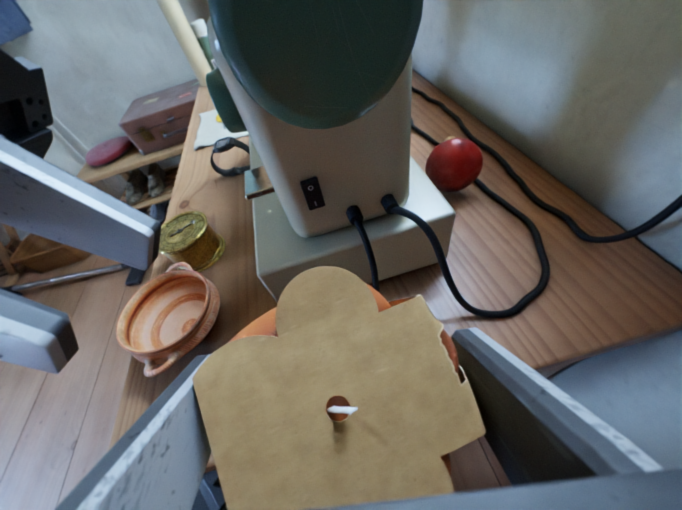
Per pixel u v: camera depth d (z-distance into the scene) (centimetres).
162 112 120.2
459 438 7.2
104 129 149.6
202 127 65.0
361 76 12.6
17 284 170.5
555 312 24.2
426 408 7.3
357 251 24.4
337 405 7.6
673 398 28.4
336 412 7.0
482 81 41.4
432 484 6.9
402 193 22.6
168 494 6.2
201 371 7.6
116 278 154.9
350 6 10.8
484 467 75.8
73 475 96.5
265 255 25.1
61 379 121.6
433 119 47.0
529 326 24.0
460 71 45.7
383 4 10.9
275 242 25.8
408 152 20.1
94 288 153.6
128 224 8.5
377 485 6.9
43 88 10.2
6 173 7.6
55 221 8.7
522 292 25.9
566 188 32.2
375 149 18.9
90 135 150.3
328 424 7.2
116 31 122.7
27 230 9.2
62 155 154.5
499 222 31.3
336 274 7.9
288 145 17.3
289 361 7.5
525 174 34.9
